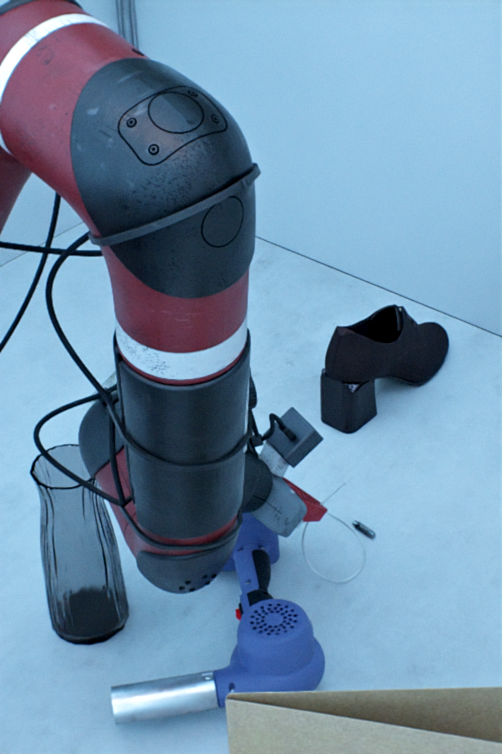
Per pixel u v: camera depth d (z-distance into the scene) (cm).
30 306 182.1
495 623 131.1
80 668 128.1
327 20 166.8
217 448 91.1
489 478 149.3
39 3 82.5
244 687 118.9
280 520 126.0
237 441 92.9
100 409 113.2
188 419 87.5
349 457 153.1
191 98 75.1
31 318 179.6
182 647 129.9
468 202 165.4
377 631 130.8
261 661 118.3
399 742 83.6
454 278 173.1
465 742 82.0
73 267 190.3
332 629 131.2
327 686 125.3
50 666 128.4
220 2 178.0
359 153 174.0
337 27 166.3
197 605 134.5
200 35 183.6
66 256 88.8
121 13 189.9
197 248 76.2
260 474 125.2
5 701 125.0
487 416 158.6
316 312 178.5
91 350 172.8
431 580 136.4
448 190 166.7
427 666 126.9
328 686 125.3
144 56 80.2
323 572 137.9
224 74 184.1
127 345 84.7
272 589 136.1
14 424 160.3
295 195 186.0
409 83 162.8
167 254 76.2
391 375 158.9
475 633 130.1
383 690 85.5
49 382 167.3
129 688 119.0
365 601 134.2
